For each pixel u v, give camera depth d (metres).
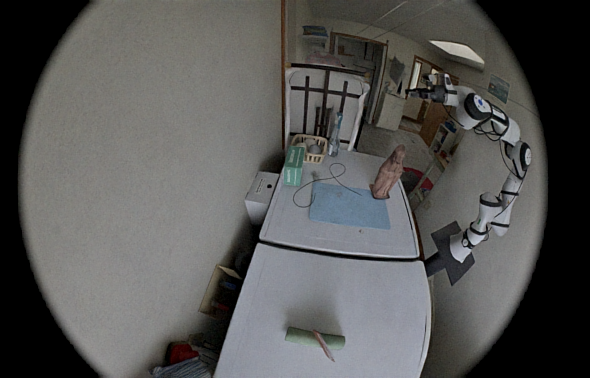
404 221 0.617
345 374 0.224
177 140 0.298
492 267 0.308
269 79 0.775
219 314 0.522
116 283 0.145
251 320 0.378
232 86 0.459
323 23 2.307
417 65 3.018
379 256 0.526
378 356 0.248
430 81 0.358
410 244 0.535
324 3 1.348
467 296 0.438
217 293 0.544
